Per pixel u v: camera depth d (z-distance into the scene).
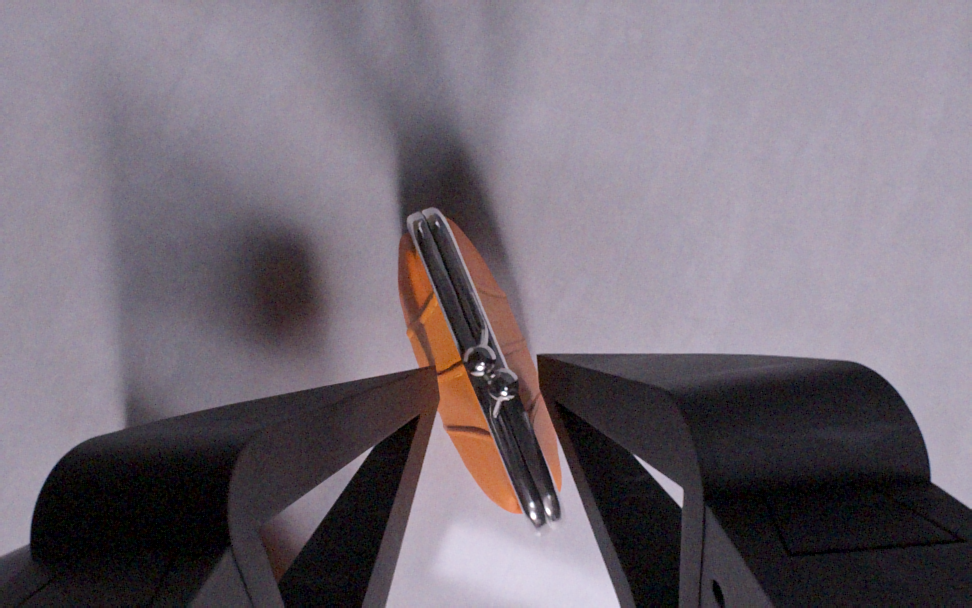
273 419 0.050
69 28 0.170
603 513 0.073
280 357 0.162
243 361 0.161
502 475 0.101
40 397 0.156
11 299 0.159
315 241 0.167
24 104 0.167
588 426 0.091
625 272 0.172
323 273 0.166
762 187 0.179
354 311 0.165
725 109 0.181
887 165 0.183
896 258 0.179
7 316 0.159
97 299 0.161
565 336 0.168
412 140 0.173
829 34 0.187
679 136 0.179
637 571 0.064
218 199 0.167
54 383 0.157
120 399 0.158
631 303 0.171
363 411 0.070
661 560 0.065
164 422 0.053
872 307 0.176
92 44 0.170
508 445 0.087
